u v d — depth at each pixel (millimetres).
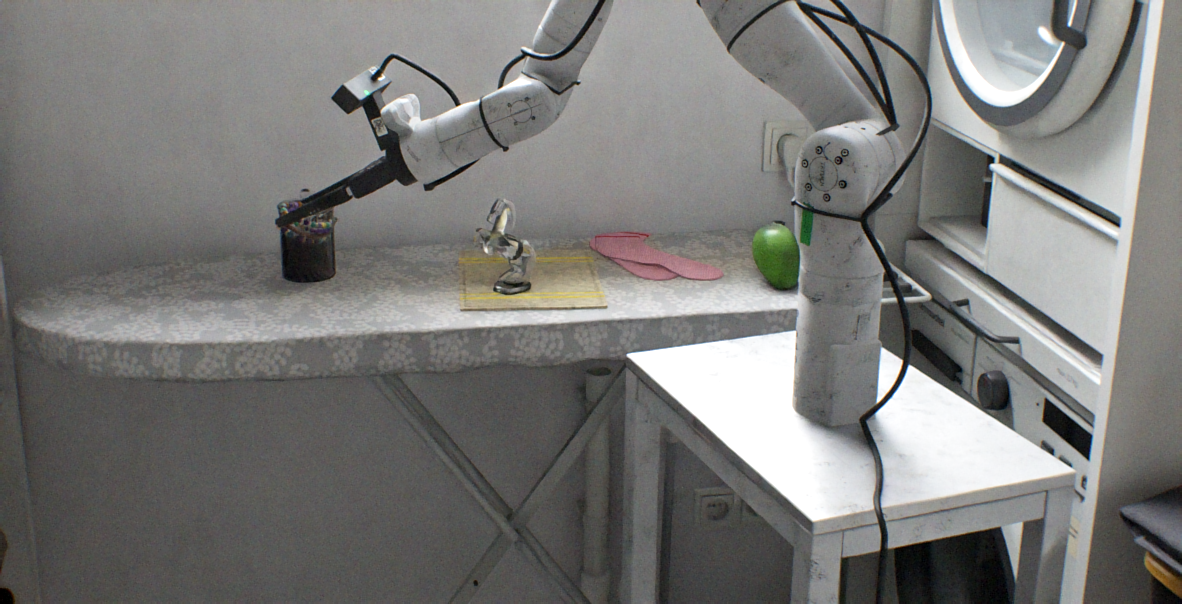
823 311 1634
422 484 2383
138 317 1917
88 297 1986
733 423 1668
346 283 2051
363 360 1881
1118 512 1653
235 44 2110
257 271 2096
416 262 2141
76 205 2137
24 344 1908
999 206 1987
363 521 2383
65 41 2064
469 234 2266
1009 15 2032
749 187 2332
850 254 1600
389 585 2429
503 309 1953
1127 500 1694
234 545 2353
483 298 1986
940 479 1541
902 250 2307
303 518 2361
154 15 2076
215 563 2356
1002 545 1954
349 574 2408
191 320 1909
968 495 1516
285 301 1980
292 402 2296
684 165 2299
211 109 2132
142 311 1938
